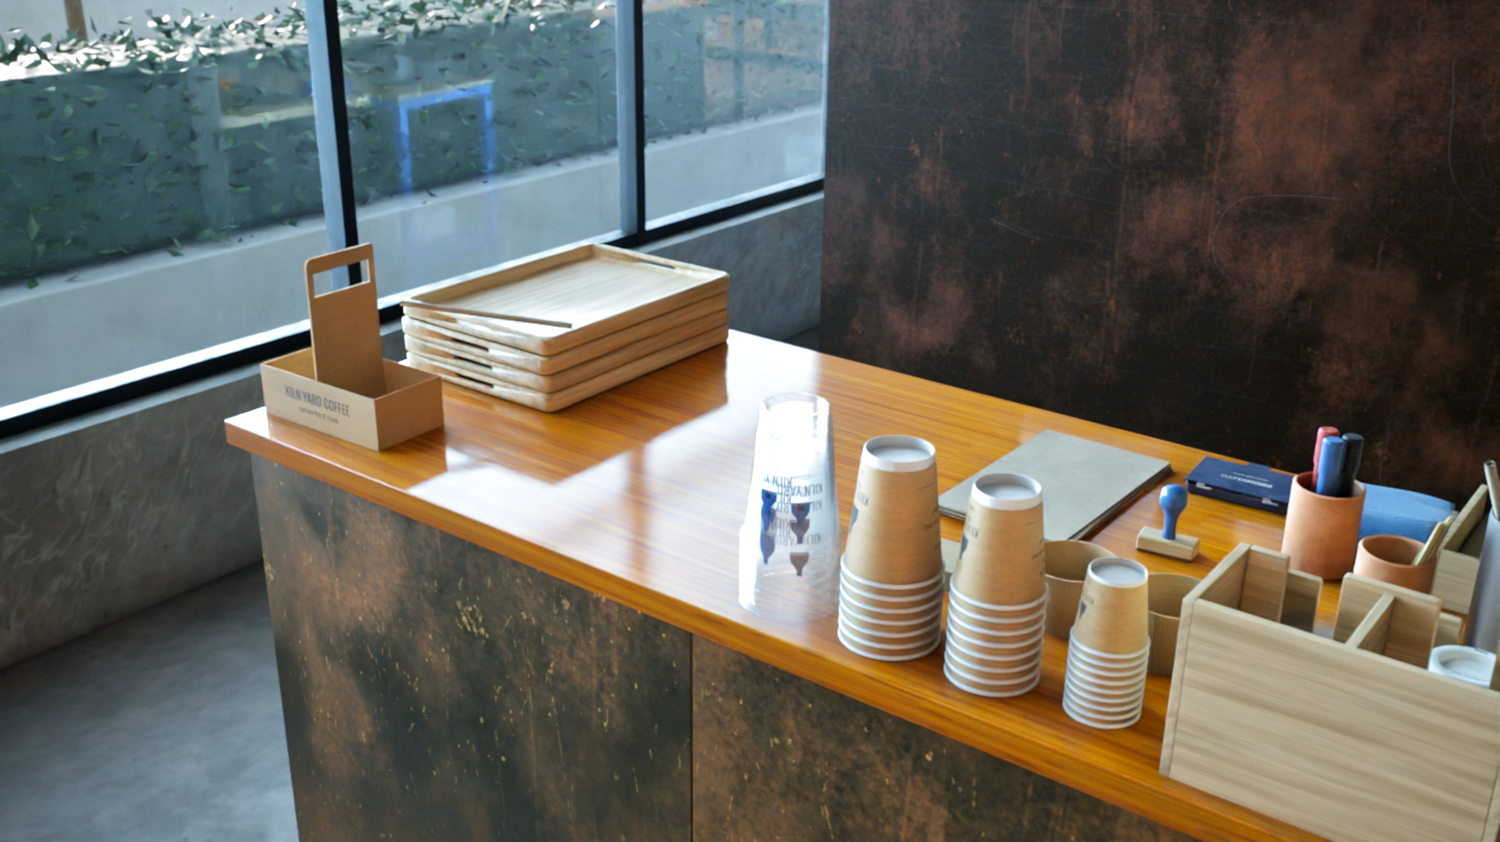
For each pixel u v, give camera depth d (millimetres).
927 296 3021
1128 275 2738
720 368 1941
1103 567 1172
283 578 1814
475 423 1753
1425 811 999
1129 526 1517
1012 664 1208
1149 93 2612
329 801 1907
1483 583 1210
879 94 2949
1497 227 2333
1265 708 1049
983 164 2854
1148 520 1531
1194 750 1095
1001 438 1731
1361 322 2505
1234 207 2580
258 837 2525
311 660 1830
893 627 1256
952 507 1530
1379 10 2345
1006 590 1182
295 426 1737
